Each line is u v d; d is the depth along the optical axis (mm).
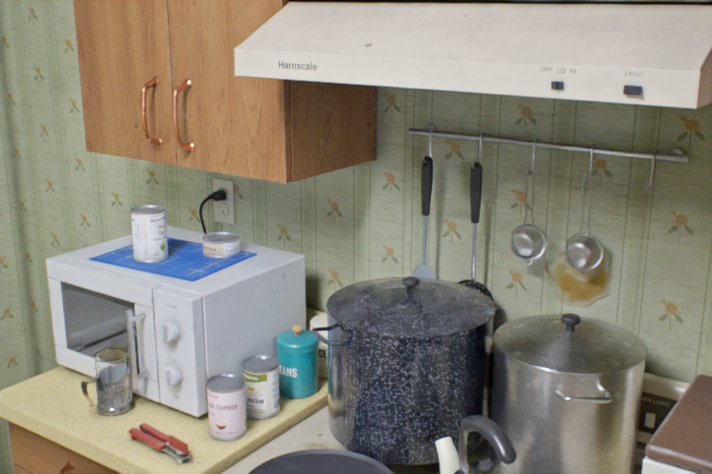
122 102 1816
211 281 1725
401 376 1465
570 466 1384
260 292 1794
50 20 2385
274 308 1843
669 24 1106
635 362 1375
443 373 1472
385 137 1825
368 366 1482
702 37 1060
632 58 1064
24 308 2752
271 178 1620
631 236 1562
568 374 1339
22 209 2677
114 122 1846
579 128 1572
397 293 1583
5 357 2722
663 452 983
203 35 1637
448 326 1473
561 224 1636
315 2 1480
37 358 2824
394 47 1262
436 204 1789
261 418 1716
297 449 1647
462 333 1465
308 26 1406
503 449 1170
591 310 1641
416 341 1446
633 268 1573
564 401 1355
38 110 2512
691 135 1460
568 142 1590
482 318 1518
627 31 1120
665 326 1563
